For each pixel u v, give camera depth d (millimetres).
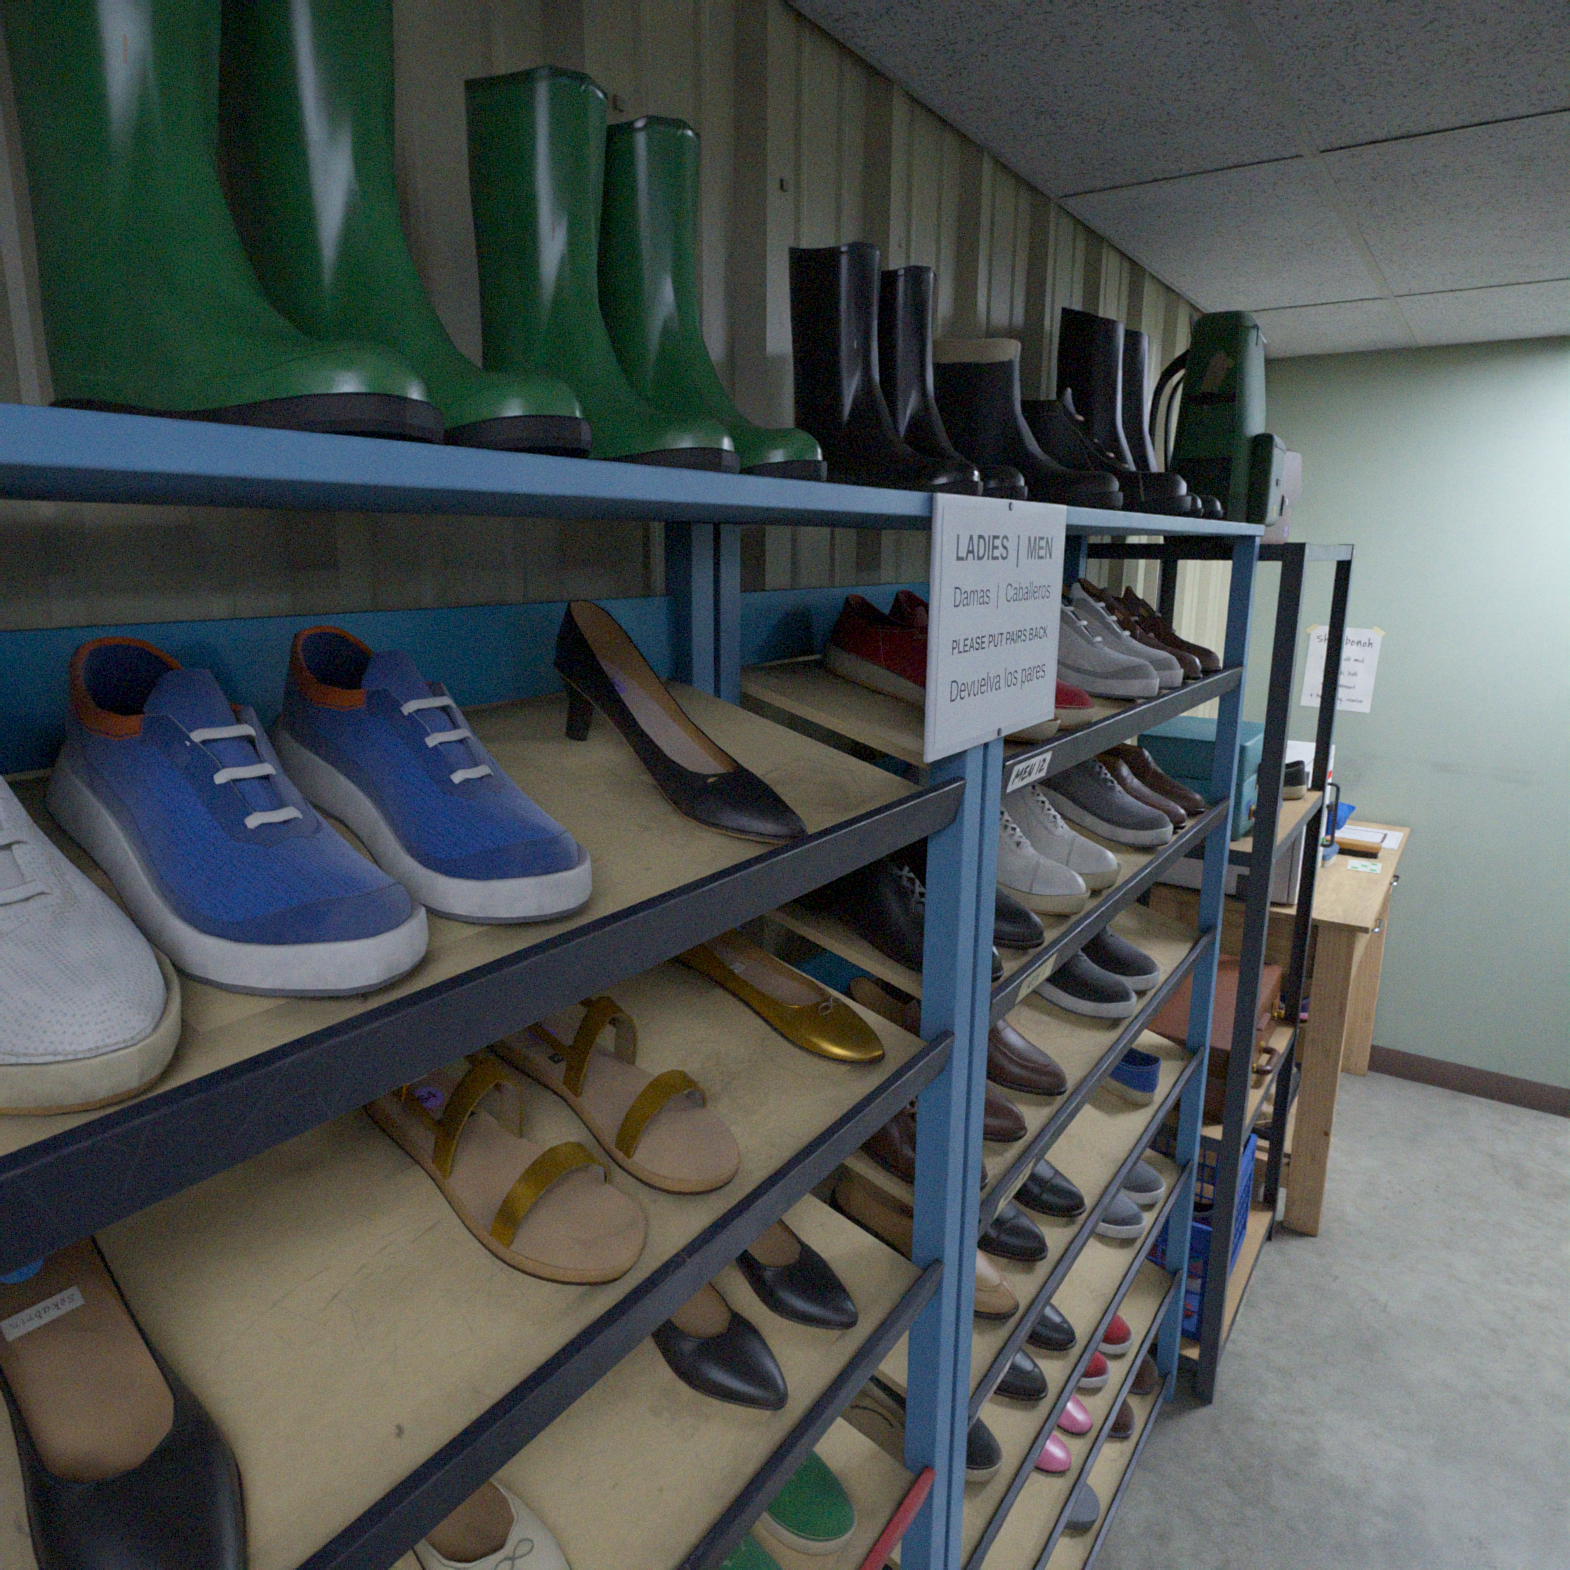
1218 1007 2487
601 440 749
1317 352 3539
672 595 1165
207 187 548
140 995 447
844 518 943
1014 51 1401
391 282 651
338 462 435
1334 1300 2691
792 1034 1022
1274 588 3778
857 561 1621
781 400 1411
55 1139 388
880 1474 1182
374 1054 494
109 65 525
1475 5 1274
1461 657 3508
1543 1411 2349
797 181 1377
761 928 1484
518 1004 569
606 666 940
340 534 879
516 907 614
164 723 563
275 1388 605
